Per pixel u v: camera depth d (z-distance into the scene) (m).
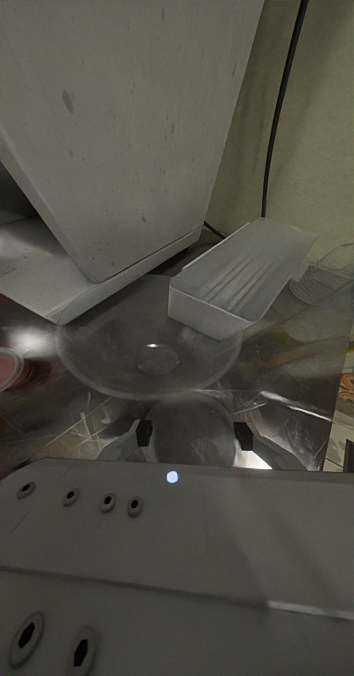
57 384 0.159
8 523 0.055
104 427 0.143
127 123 0.101
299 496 0.060
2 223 0.223
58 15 0.062
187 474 0.071
